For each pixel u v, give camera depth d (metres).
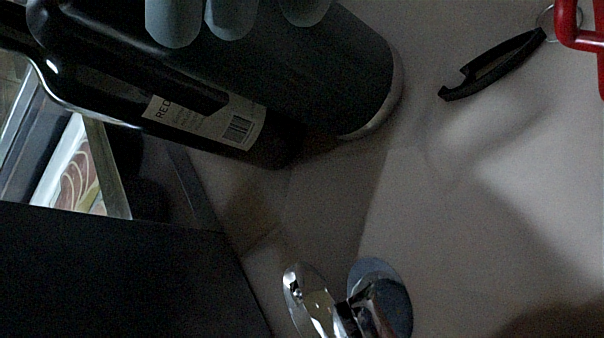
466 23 0.319
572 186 0.252
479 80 0.290
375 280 0.327
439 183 0.308
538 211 0.262
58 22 0.182
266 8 0.245
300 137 0.403
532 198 0.265
